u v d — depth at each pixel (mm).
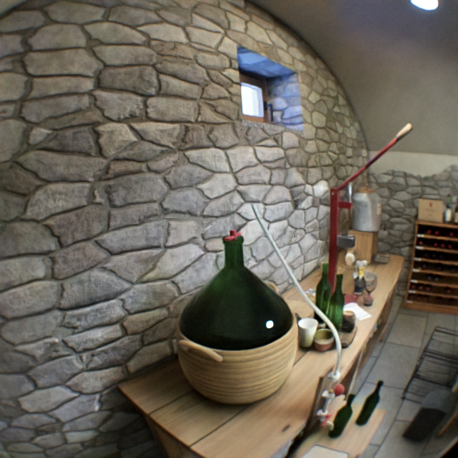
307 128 1697
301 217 1703
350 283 1634
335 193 1357
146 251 942
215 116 1114
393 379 1501
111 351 851
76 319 758
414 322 2171
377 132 2556
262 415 705
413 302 2398
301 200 1685
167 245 1005
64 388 700
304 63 1660
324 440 835
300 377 875
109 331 847
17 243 614
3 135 544
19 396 554
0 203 566
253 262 1383
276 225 1502
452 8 464
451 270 2045
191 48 978
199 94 1040
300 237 1717
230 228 1239
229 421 690
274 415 698
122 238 872
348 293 1503
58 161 689
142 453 930
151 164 925
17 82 536
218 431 646
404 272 2750
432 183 2362
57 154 684
